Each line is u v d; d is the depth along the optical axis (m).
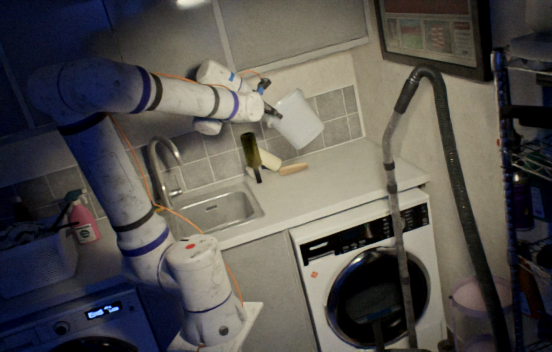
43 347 1.970
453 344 2.086
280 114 1.971
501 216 1.724
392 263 2.154
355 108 2.691
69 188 2.463
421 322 2.328
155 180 2.551
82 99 1.222
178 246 1.507
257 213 2.174
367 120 2.665
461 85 1.719
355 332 2.210
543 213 1.400
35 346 1.962
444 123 1.602
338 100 2.655
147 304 2.043
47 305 1.925
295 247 2.078
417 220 2.150
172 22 2.007
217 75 1.790
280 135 2.638
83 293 1.944
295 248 2.086
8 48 1.898
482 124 1.669
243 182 2.541
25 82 1.946
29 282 1.987
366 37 2.214
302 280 2.167
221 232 2.090
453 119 1.835
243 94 1.680
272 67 2.156
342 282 2.107
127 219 1.464
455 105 1.794
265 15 2.084
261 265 2.113
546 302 1.622
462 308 1.649
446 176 2.014
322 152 2.683
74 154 1.383
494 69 1.264
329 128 2.690
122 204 1.442
